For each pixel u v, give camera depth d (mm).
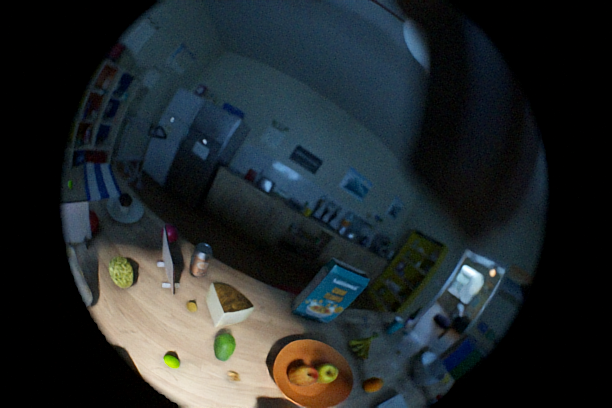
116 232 209
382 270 3036
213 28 1221
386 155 3147
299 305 487
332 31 1029
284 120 2698
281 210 2404
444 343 1204
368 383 173
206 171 1940
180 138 1757
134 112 1092
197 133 1803
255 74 2394
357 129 2938
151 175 1743
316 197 3057
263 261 2181
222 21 1056
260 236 2431
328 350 317
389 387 148
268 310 448
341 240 2674
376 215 3231
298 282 2159
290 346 289
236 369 165
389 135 2602
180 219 1681
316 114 2762
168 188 1858
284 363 235
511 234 644
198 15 644
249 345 265
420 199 3375
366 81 1656
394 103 1720
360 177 3133
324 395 137
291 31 1233
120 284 109
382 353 373
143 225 352
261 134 2684
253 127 2633
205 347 181
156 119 1766
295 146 2826
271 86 2511
